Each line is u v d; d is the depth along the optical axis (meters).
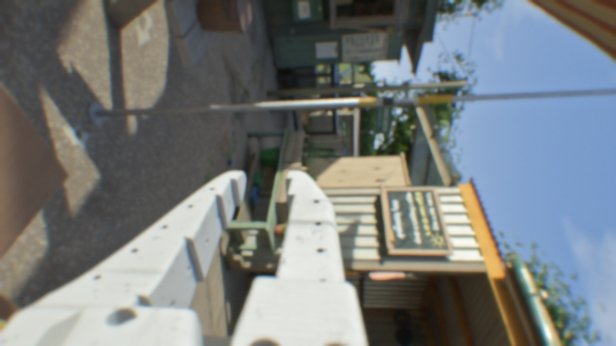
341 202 3.378
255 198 3.255
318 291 0.060
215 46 2.830
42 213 1.200
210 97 2.706
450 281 3.790
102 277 0.077
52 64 1.252
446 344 4.032
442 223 3.002
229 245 3.002
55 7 1.270
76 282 0.076
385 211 3.067
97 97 1.476
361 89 4.477
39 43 1.200
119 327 0.053
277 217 3.081
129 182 1.682
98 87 1.483
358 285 4.742
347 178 3.655
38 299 1.179
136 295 0.072
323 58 4.992
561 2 1.468
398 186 3.503
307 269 0.078
